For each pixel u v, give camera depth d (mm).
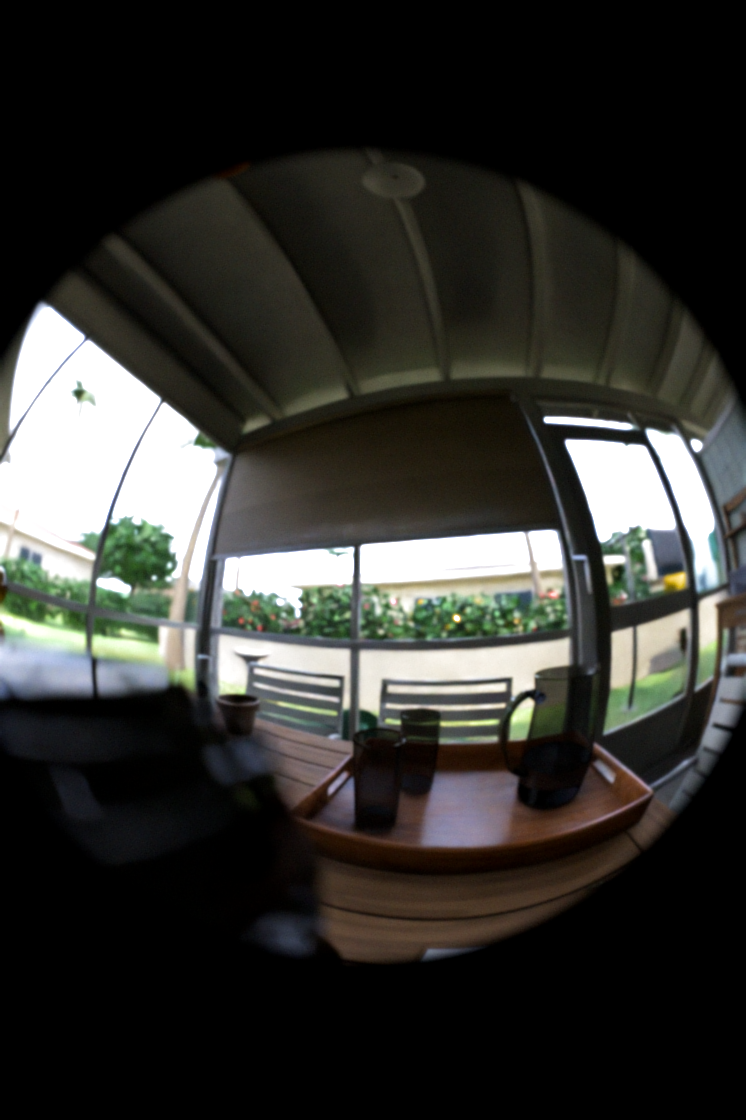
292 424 1621
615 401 885
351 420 1401
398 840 173
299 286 755
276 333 1100
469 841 147
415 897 70
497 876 72
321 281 786
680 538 605
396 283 798
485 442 1084
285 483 1409
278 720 893
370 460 1261
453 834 169
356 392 1552
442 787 293
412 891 81
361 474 1251
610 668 671
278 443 1556
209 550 1503
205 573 1456
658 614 611
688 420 543
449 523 1037
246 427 1914
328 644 1123
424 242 516
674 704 387
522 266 489
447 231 417
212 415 1481
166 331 842
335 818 223
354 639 1092
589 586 657
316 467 1366
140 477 1010
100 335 444
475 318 940
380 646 1048
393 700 812
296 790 295
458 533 997
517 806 190
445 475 1102
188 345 1017
